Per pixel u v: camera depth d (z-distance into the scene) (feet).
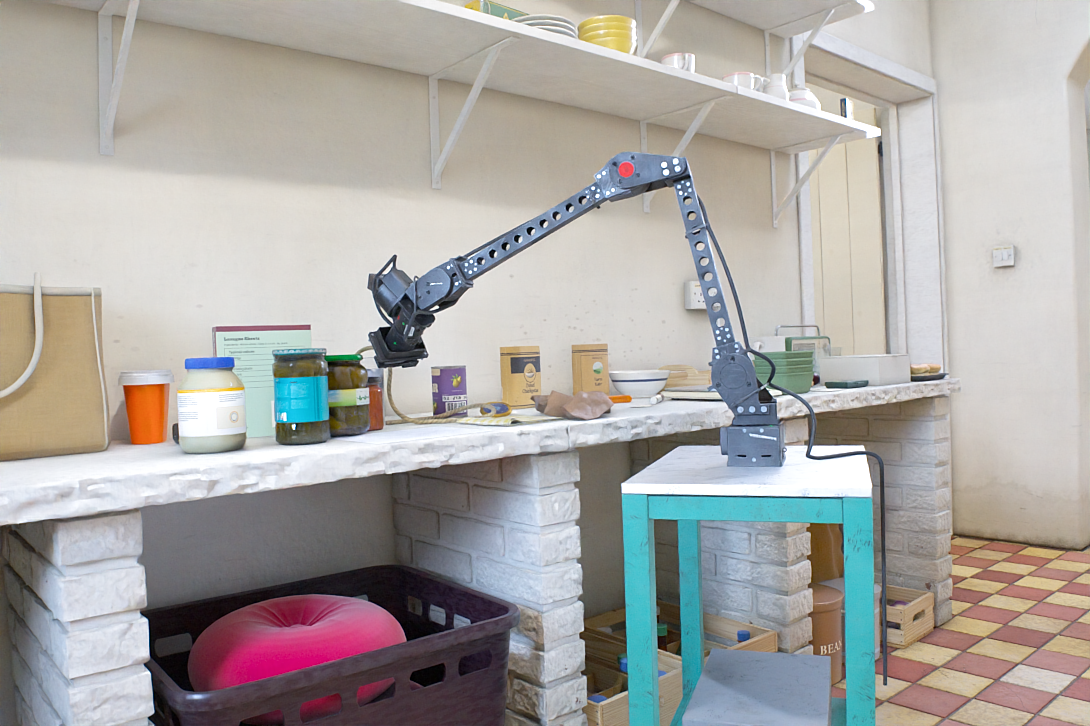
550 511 5.137
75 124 5.004
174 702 3.662
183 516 5.392
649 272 8.289
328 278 6.087
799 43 10.005
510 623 4.642
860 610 3.843
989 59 11.821
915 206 12.670
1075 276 11.124
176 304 5.390
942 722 6.403
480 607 5.059
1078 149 11.320
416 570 5.706
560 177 7.552
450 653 4.459
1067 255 11.168
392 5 5.250
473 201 6.930
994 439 12.000
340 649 4.220
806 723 4.238
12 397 4.082
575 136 7.678
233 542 5.601
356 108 6.247
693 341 8.705
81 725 3.438
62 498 3.342
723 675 4.929
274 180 5.830
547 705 5.092
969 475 12.291
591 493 7.734
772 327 9.614
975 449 12.213
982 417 12.122
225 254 5.602
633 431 5.479
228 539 5.579
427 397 6.617
